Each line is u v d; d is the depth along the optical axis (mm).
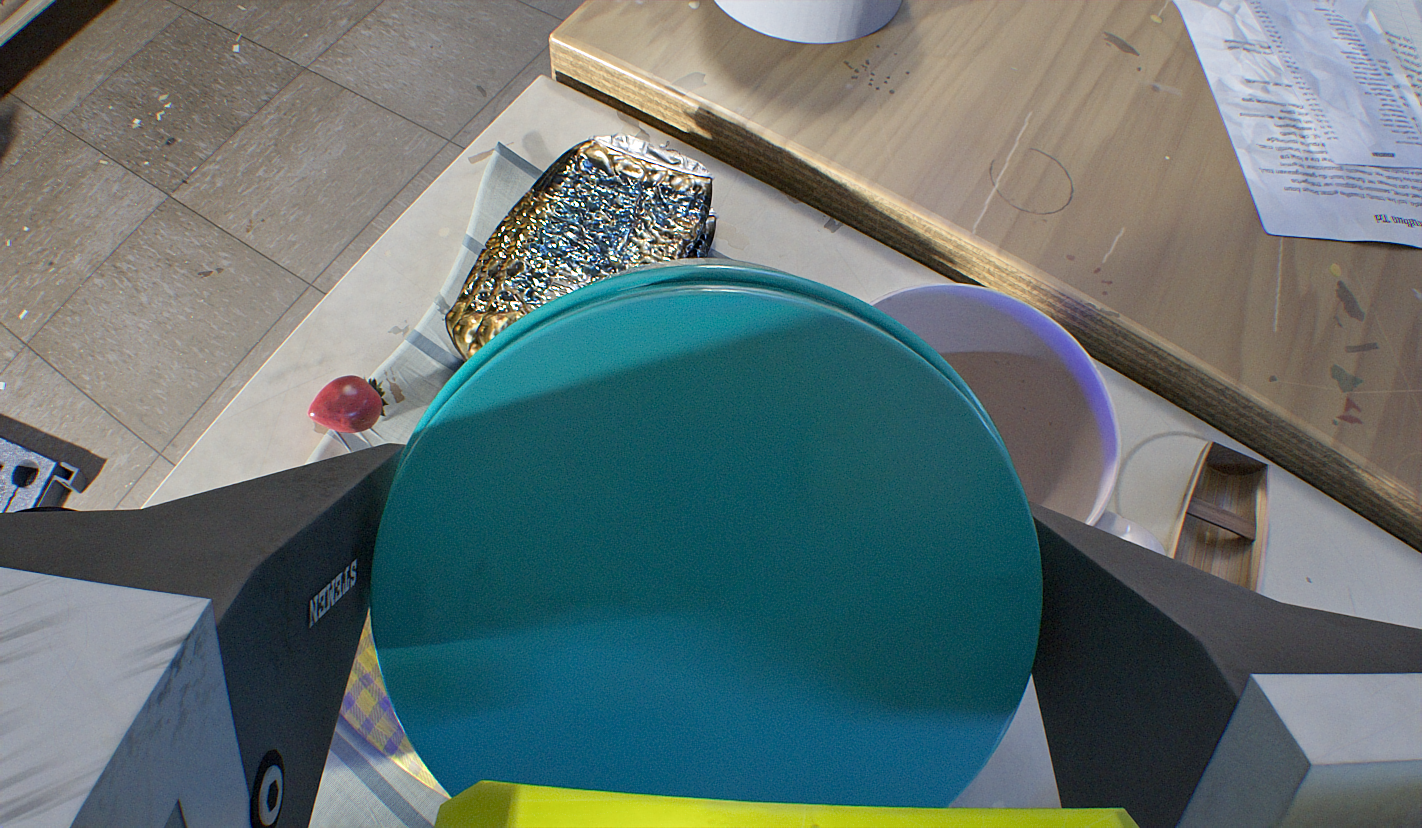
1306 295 429
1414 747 68
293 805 91
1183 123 472
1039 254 427
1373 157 471
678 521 110
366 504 114
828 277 438
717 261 143
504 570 111
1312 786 67
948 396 108
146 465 1203
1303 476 416
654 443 108
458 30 1569
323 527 98
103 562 76
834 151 445
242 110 1474
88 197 1386
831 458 109
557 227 410
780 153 449
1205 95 483
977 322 355
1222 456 394
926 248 446
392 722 333
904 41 481
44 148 1427
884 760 118
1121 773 95
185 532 85
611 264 405
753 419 108
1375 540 397
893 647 115
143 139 1441
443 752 117
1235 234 442
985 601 113
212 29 1555
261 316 1310
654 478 109
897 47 479
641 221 417
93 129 1447
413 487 109
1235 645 84
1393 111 491
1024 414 370
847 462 109
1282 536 396
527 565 111
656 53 466
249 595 78
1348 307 428
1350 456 393
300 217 1386
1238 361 409
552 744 117
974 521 111
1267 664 82
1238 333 416
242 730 77
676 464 109
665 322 105
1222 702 79
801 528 111
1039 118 464
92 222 1366
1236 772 76
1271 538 395
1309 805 68
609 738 117
